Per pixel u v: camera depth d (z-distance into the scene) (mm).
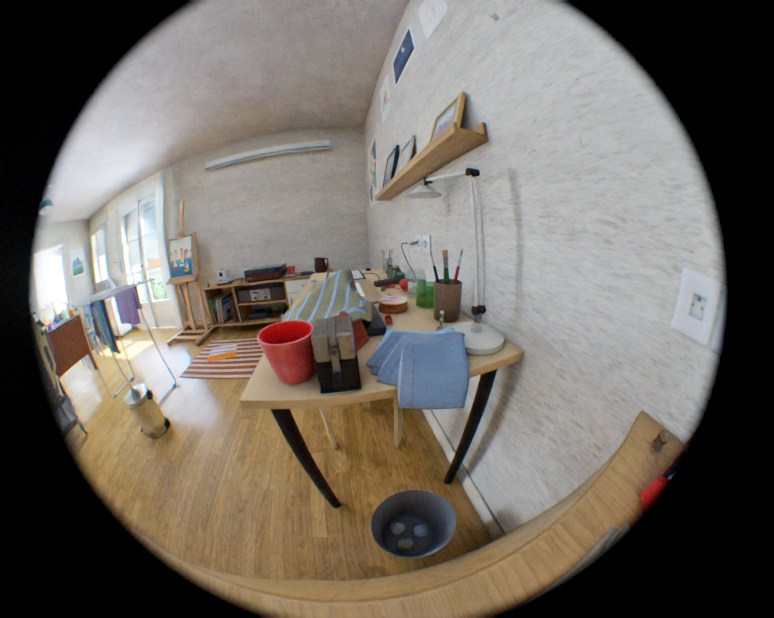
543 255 324
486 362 370
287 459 738
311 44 658
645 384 98
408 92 741
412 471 695
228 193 2005
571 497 110
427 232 862
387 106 1091
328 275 1366
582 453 176
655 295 101
